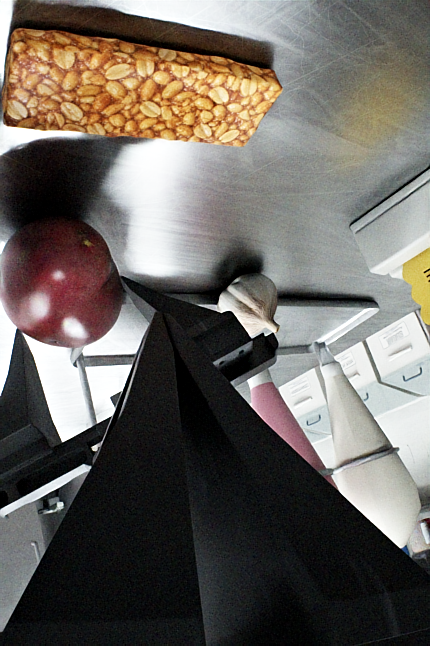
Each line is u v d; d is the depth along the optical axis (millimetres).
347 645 56
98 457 69
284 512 72
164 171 268
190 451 96
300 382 2706
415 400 2570
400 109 270
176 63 189
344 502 78
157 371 94
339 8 196
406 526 480
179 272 381
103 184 263
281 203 331
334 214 365
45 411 260
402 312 668
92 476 65
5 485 230
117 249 326
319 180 318
